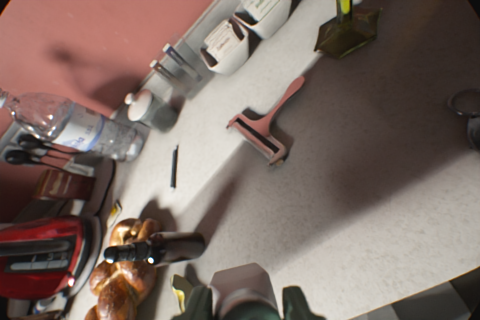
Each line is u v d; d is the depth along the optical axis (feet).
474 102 0.666
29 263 1.262
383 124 0.783
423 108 0.733
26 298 1.307
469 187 0.609
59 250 1.319
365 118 0.825
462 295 2.306
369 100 0.840
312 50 1.086
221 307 0.332
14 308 1.693
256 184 1.000
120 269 1.022
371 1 0.992
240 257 0.919
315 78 1.017
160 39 1.506
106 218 1.631
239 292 0.352
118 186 1.728
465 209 0.598
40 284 1.301
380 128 0.784
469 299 2.261
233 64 1.288
